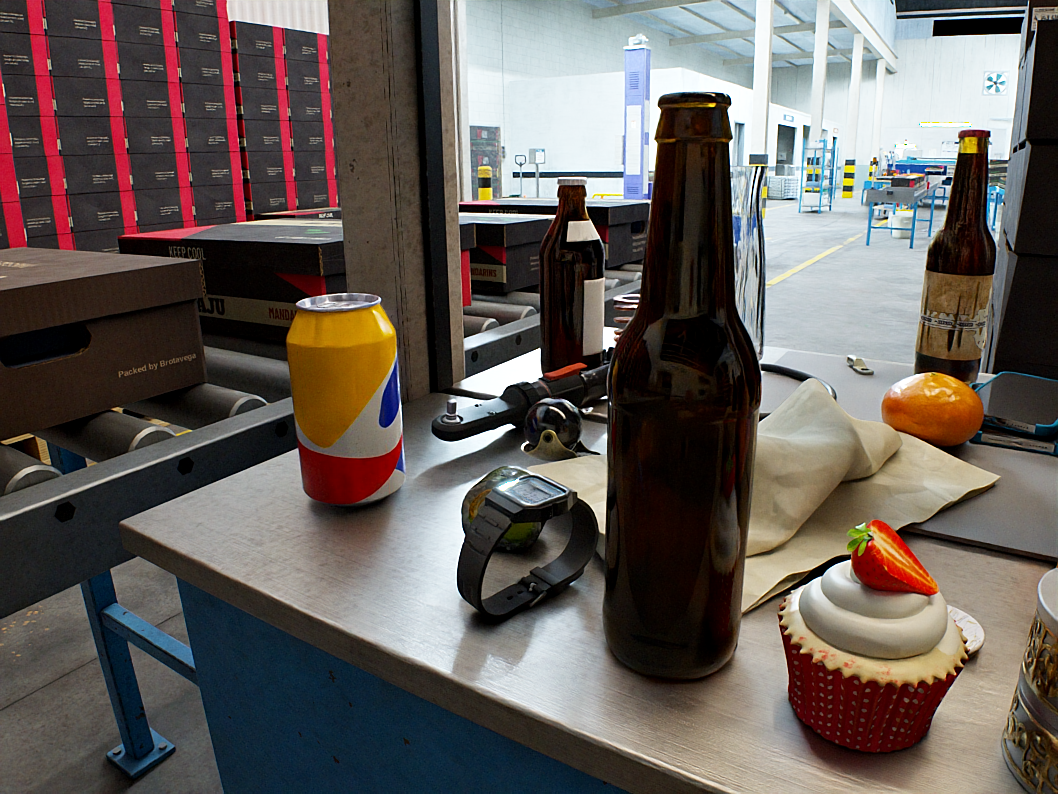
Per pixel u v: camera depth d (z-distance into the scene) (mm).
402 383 655
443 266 660
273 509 450
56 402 596
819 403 456
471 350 898
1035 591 344
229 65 3461
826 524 416
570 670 302
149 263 674
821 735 261
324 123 4033
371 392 426
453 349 703
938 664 238
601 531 375
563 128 16310
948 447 518
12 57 2635
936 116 29157
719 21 22112
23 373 569
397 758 370
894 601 244
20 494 497
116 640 1165
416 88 607
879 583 244
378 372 427
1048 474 467
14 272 646
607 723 272
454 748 342
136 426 601
